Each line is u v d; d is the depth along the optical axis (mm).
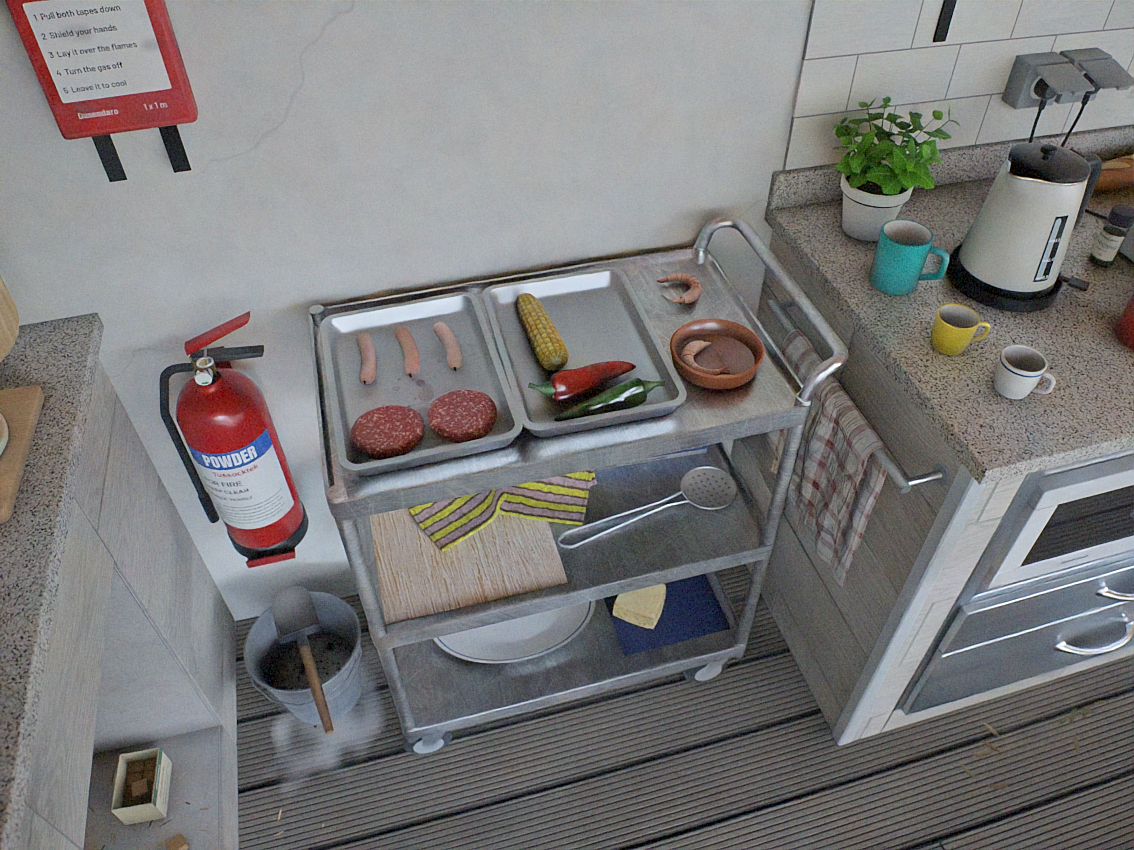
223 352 1357
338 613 1815
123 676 1510
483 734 1794
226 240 1334
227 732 1730
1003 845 1622
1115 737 1773
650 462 1675
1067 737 1777
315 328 1429
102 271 1311
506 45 1243
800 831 1650
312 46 1170
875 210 1428
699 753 1762
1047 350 1278
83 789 1033
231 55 1149
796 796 1709
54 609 992
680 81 1356
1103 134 1646
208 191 1272
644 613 1780
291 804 1688
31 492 1085
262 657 1764
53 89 1079
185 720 1658
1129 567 1494
